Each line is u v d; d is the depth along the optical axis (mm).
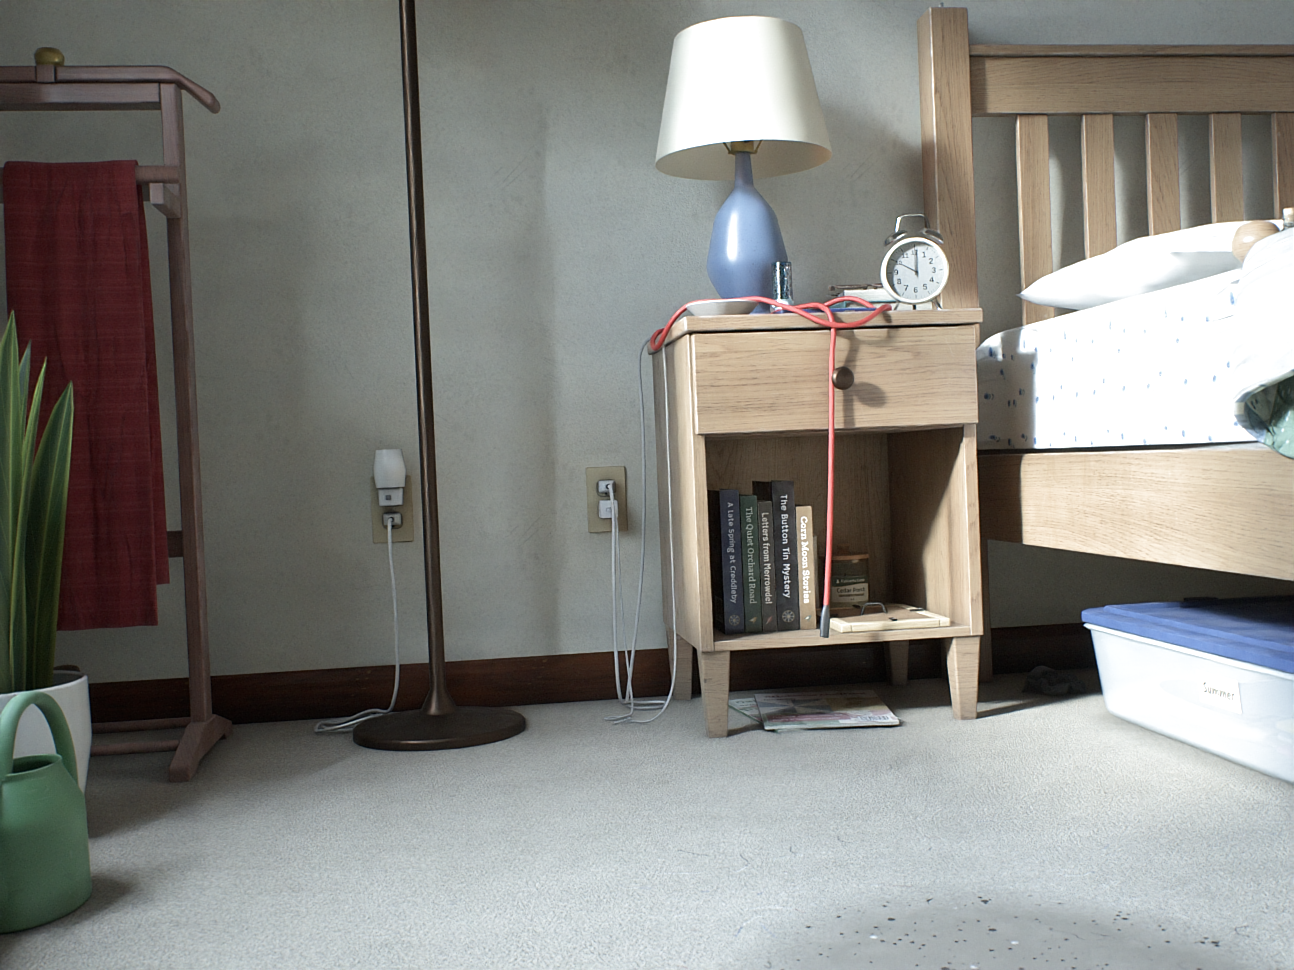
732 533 2020
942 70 2296
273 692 2235
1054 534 1941
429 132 2269
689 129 2059
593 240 2309
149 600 1837
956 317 1958
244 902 1291
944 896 1223
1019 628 2416
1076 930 1121
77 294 1822
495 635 2296
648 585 2330
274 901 1290
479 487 2289
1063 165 2422
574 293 2306
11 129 2179
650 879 1309
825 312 1929
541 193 2296
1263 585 2486
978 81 2325
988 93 2328
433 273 2273
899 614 2085
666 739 1963
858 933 1136
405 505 2267
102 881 1379
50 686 1579
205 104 1955
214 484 2230
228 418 2231
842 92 2365
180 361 1953
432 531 2069
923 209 2388
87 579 1826
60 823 1269
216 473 2230
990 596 2414
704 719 2101
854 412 1943
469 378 2284
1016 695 2192
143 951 1168
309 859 1426
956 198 2302
